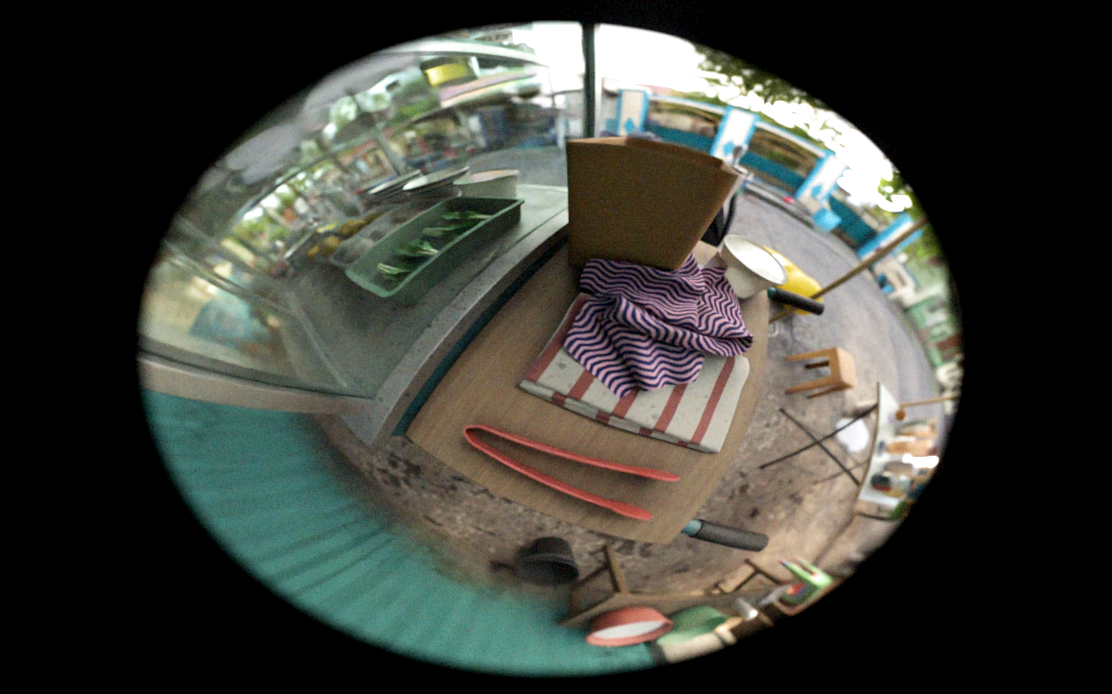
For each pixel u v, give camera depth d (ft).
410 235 0.865
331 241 0.883
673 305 0.688
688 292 0.680
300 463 1.802
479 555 2.049
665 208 0.424
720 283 0.758
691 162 0.242
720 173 0.229
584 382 0.686
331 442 2.884
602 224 0.601
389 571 0.846
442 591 0.849
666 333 0.610
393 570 0.901
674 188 0.344
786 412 2.566
